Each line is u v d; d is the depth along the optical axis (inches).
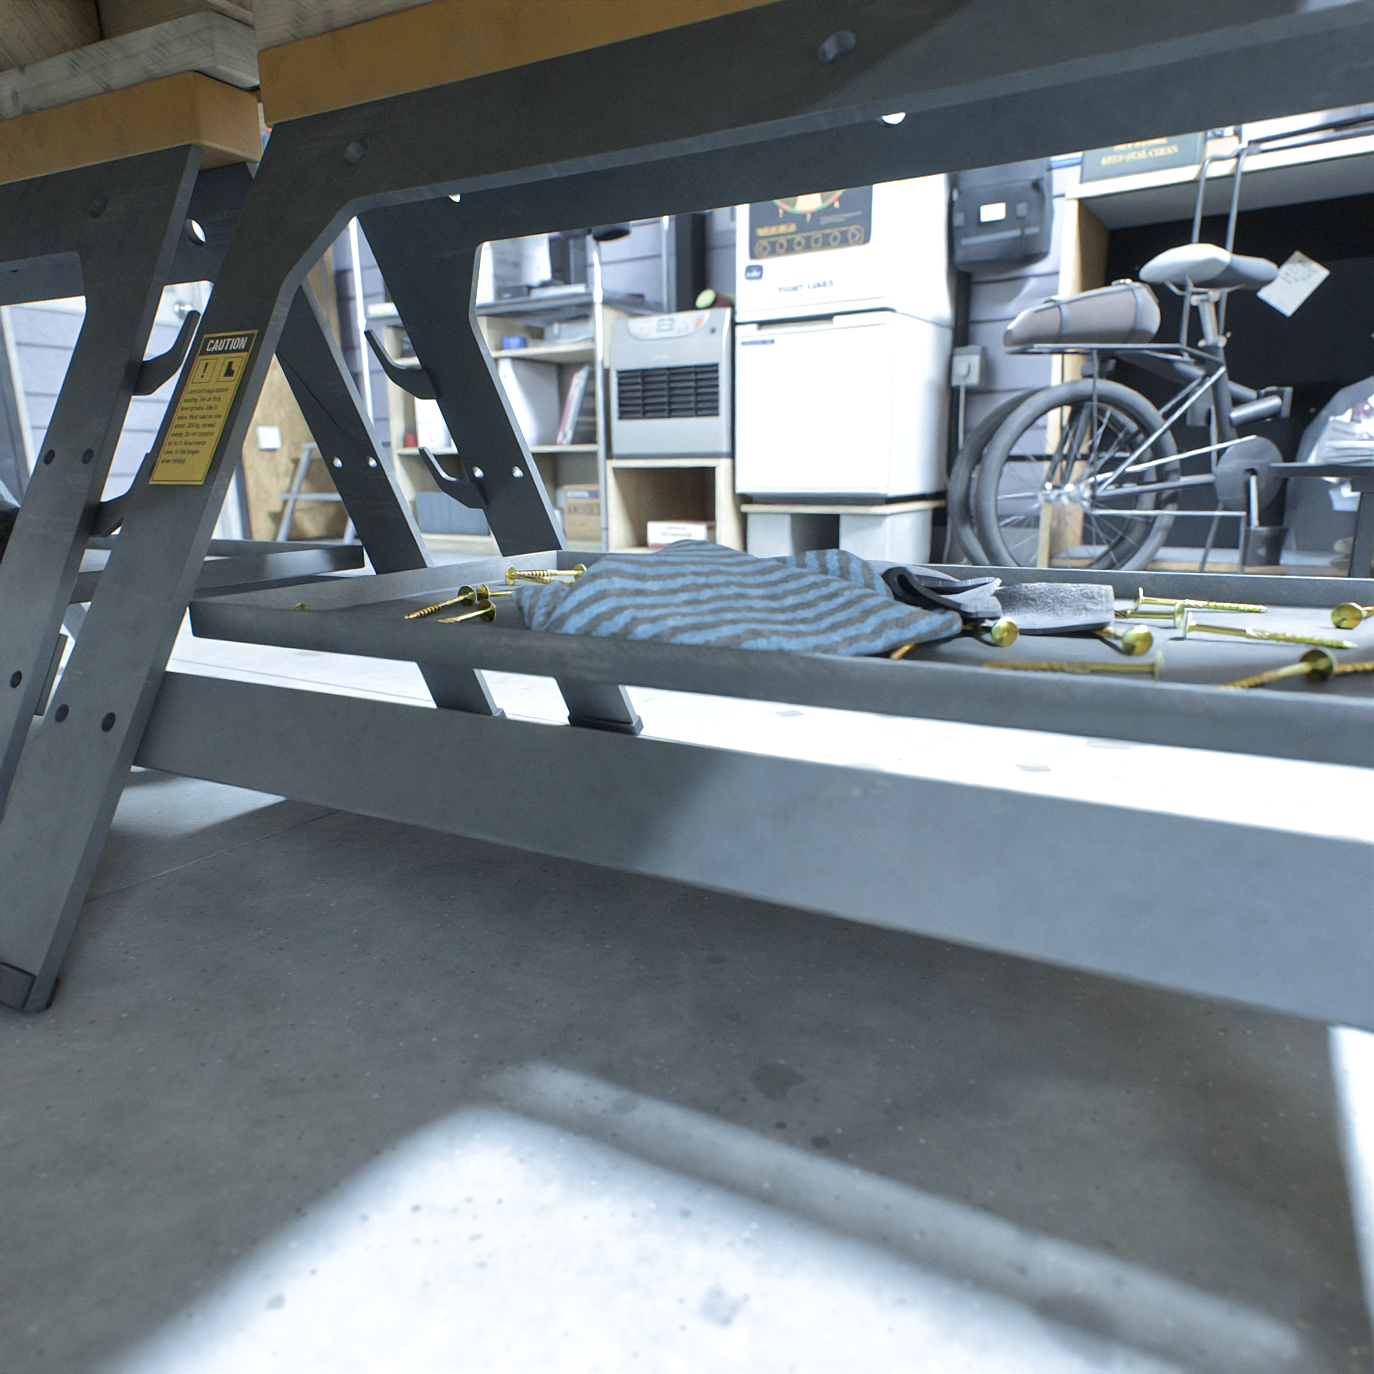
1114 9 20.31
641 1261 17.39
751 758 19.35
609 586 23.21
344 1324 16.28
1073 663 21.45
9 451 141.52
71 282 45.03
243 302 30.75
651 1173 19.49
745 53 24.53
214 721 26.37
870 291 107.66
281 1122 21.19
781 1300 16.57
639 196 31.23
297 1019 25.06
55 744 28.12
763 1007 25.27
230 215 38.64
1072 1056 23.14
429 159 28.83
